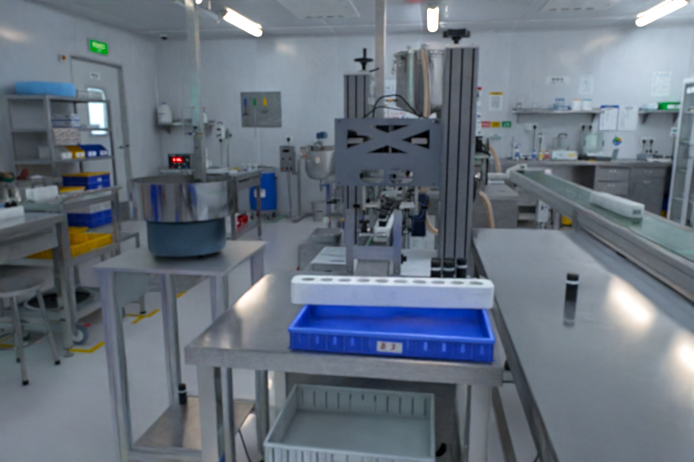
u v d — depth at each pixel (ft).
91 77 20.689
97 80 21.077
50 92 16.018
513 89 22.803
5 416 7.616
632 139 22.465
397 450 4.379
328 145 22.703
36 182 15.012
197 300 12.734
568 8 18.087
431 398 4.723
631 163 20.666
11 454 6.729
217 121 25.059
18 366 9.212
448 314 4.043
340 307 4.201
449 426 6.093
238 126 24.950
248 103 24.618
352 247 5.292
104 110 21.717
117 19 20.206
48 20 18.016
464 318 3.958
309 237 9.160
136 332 10.743
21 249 8.338
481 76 22.898
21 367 8.503
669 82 21.831
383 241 6.177
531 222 23.225
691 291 4.413
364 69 8.553
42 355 9.657
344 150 6.973
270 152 24.958
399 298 3.804
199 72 15.811
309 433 4.623
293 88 24.220
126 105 22.736
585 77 22.274
